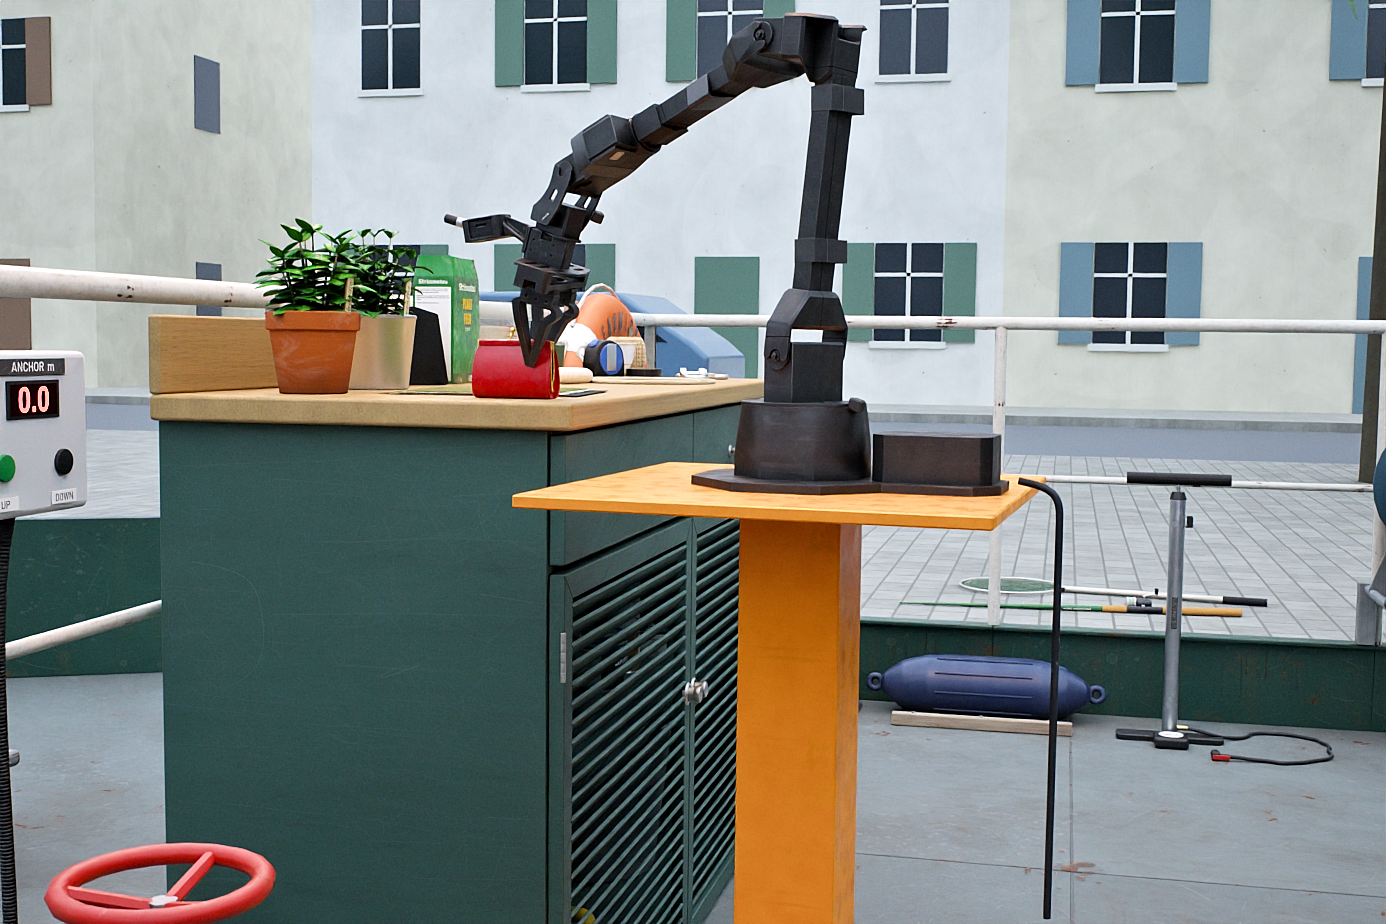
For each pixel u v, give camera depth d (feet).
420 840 5.761
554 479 5.551
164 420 5.821
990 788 10.533
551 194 5.582
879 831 9.577
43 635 5.441
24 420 4.922
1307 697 12.283
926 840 9.412
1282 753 11.510
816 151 4.896
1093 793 10.436
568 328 10.334
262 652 5.856
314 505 5.761
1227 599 18.192
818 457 4.854
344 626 5.769
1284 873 8.869
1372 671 12.156
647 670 6.814
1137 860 9.077
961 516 4.216
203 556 5.884
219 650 5.897
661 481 5.131
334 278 6.155
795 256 4.965
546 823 5.650
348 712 5.791
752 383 8.556
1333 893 8.545
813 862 4.983
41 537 13.537
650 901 6.917
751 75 5.053
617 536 6.214
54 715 12.255
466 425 5.531
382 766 5.775
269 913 5.930
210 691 5.919
